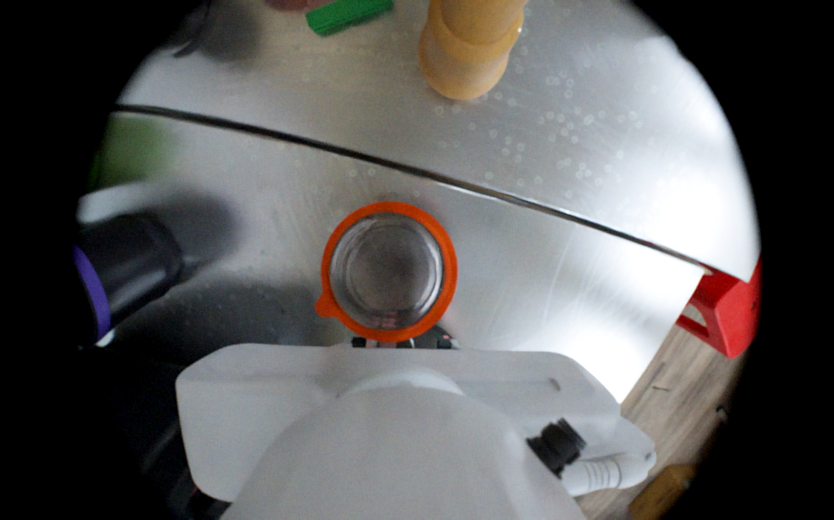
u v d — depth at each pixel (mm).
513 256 240
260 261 252
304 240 243
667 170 207
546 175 215
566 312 257
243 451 102
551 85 192
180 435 209
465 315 262
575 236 231
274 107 205
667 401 1313
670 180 210
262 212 235
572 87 191
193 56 191
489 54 124
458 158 214
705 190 210
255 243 245
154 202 235
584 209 223
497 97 197
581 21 174
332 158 218
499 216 228
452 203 226
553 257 238
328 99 202
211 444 101
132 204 236
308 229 239
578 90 192
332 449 51
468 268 245
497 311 259
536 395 122
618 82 188
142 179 228
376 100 202
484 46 121
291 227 239
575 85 191
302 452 54
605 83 189
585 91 192
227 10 178
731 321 640
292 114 207
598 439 109
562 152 208
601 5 168
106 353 268
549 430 64
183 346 293
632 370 278
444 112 203
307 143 234
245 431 101
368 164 218
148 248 216
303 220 236
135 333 291
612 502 1650
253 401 100
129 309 202
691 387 1278
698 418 1362
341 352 162
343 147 215
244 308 270
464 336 270
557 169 213
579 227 228
